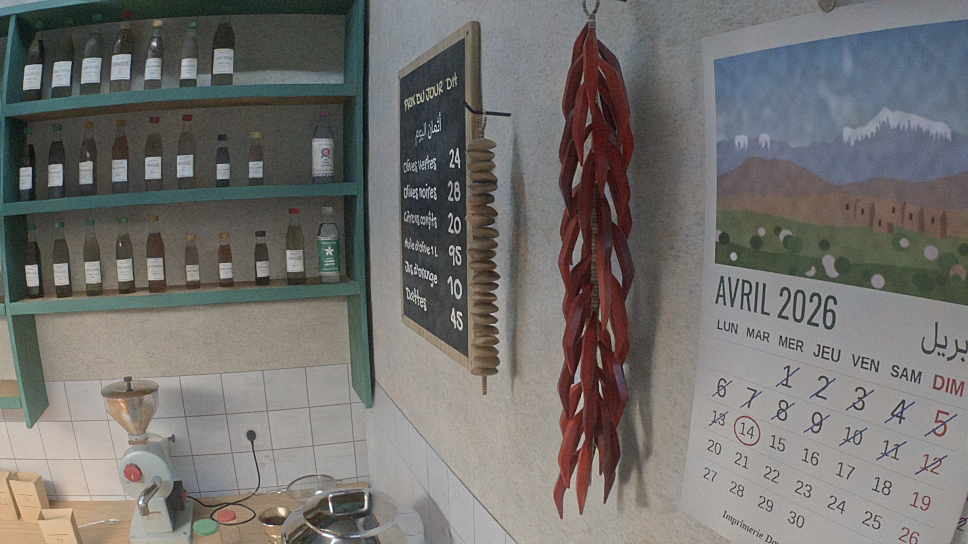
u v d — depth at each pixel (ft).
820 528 1.276
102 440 5.709
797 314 1.402
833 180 1.274
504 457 3.250
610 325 2.267
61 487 5.494
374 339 6.113
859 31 1.135
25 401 4.668
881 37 1.078
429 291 4.102
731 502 1.604
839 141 1.244
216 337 6.198
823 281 1.320
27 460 5.296
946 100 0.943
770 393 1.487
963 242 0.939
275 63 6.132
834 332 1.287
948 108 0.941
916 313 1.060
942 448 0.965
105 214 5.567
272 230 6.337
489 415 3.415
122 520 5.378
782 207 1.438
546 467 2.795
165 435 6.022
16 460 5.229
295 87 5.509
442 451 4.275
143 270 5.804
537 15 2.620
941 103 0.957
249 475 6.453
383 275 5.568
